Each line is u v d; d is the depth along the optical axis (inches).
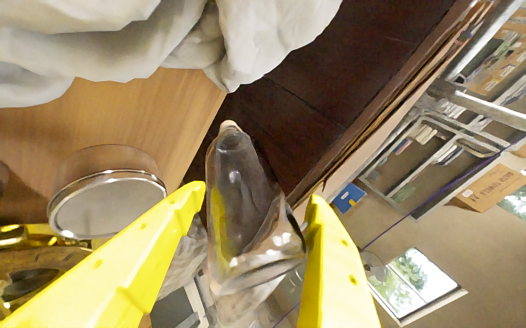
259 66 5.57
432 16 10.47
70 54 2.94
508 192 66.98
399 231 98.72
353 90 12.93
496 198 68.53
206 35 4.24
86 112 4.73
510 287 73.88
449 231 86.56
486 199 70.01
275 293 145.53
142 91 5.26
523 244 72.90
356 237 111.96
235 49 4.26
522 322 71.27
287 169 15.90
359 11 13.21
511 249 74.64
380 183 106.63
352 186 99.48
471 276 80.80
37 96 3.62
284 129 16.55
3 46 2.32
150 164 6.24
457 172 86.79
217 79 6.36
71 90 4.27
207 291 114.59
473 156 83.58
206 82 6.41
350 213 114.92
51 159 4.91
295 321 132.21
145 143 6.43
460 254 83.56
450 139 85.03
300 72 16.03
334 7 5.78
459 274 83.15
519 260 73.14
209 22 4.16
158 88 5.50
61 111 4.40
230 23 3.77
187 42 4.20
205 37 4.25
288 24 4.75
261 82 19.12
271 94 18.02
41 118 4.25
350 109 12.93
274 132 17.28
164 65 4.80
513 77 78.74
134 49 3.41
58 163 5.08
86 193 4.46
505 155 67.63
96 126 5.09
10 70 3.31
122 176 4.86
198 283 60.52
